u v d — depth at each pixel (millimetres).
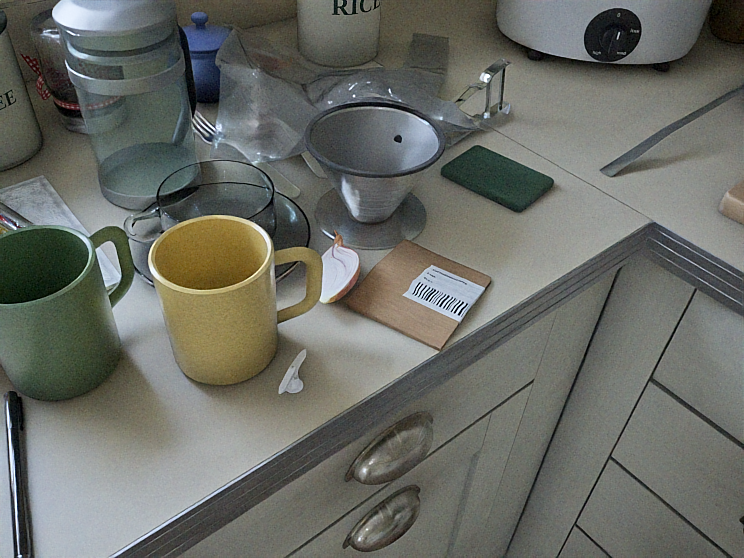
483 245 610
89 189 648
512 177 680
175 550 418
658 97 851
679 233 637
